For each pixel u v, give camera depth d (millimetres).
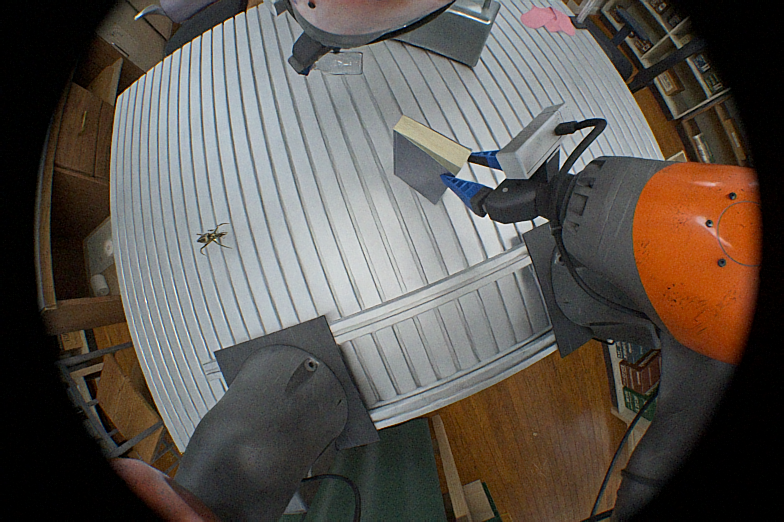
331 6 96
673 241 87
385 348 446
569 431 1083
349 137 489
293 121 493
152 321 445
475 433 1092
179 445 404
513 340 460
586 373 1125
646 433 100
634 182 113
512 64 517
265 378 307
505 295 458
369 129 491
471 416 1105
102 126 530
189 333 446
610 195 126
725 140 1005
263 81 506
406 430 994
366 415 387
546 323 452
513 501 1026
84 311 424
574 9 1391
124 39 672
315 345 401
